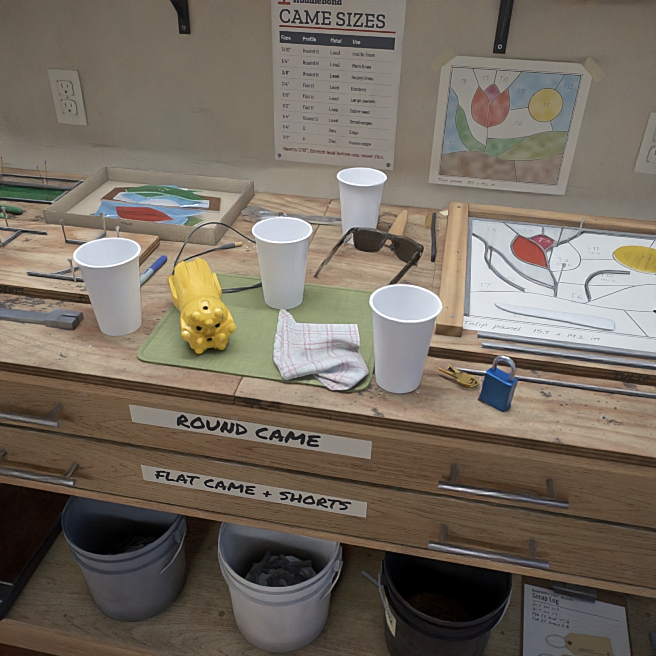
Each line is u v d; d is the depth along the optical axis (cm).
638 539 90.2
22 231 117.7
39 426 101.6
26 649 145.4
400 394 84.8
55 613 139.3
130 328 94.6
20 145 147.2
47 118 142.2
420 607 138.9
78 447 102.6
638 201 127.5
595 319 96.4
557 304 101.0
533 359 88.9
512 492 85.0
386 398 84.1
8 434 104.2
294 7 119.8
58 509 157.0
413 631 120.3
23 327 95.7
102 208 128.2
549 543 94.0
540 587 146.9
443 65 120.3
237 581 121.6
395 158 132.1
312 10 119.5
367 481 94.3
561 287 105.5
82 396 96.0
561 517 90.8
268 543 144.9
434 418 81.0
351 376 85.1
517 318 97.3
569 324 96.3
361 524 99.6
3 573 142.0
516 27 115.0
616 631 138.4
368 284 108.7
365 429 83.3
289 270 96.3
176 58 129.6
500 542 95.9
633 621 140.9
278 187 140.6
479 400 84.2
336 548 126.9
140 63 131.6
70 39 131.6
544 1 112.0
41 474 102.1
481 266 110.9
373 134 129.8
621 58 114.5
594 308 100.2
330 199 138.8
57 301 101.9
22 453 106.2
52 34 131.8
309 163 136.2
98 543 146.0
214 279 98.9
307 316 99.2
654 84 115.7
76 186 132.4
